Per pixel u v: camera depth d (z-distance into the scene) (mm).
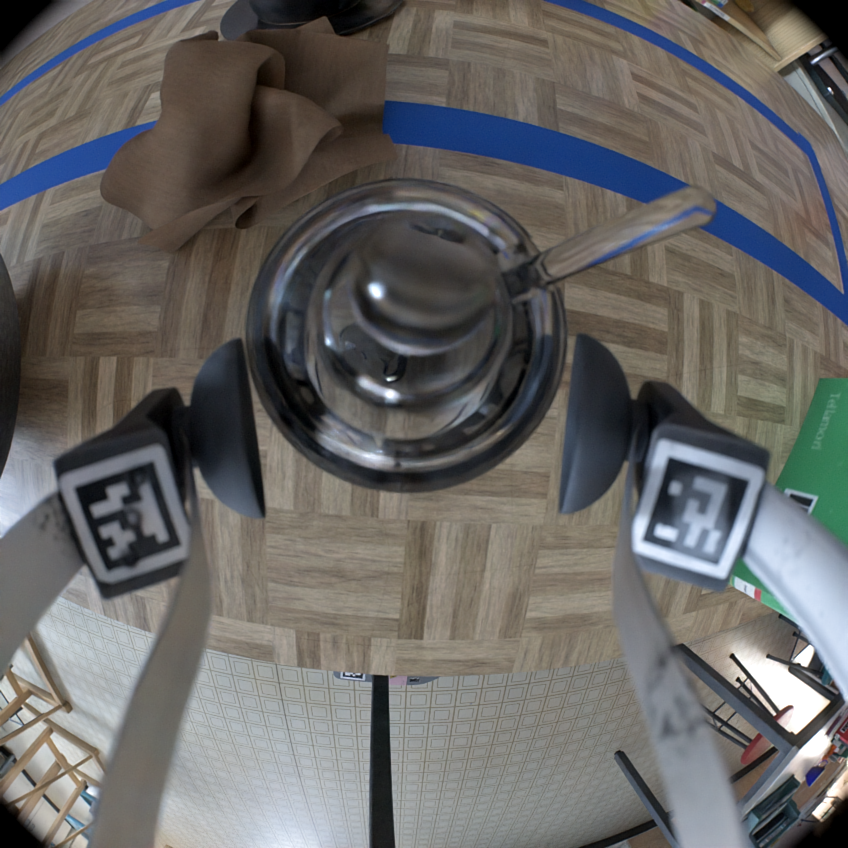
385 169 172
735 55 181
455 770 1040
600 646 202
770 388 201
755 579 175
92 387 166
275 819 1014
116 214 158
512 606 194
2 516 162
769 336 199
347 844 1056
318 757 993
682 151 184
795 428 207
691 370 193
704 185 187
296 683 964
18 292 153
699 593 207
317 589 184
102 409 167
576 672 1038
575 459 65
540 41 170
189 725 948
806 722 1465
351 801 1024
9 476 161
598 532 195
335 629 187
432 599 190
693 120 183
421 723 1007
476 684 1009
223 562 179
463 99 171
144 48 141
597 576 197
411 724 1005
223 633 182
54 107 134
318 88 135
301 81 134
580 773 1103
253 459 97
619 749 1109
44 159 142
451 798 1057
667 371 192
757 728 506
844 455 152
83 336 163
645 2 169
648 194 184
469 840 1105
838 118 220
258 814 1006
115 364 167
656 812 691
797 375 204
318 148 129
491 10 164
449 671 194
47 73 120
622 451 68
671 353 191
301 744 984
